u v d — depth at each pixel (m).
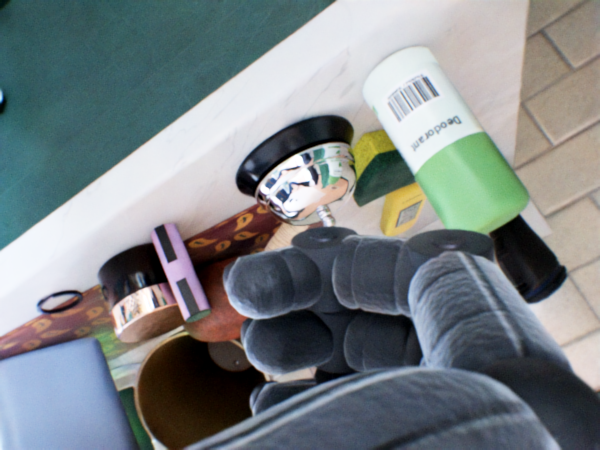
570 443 0.052
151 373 0.564
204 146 0.280
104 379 0.438
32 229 0.322
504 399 0.052
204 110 0.282
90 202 0.306
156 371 0.576
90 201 0.306
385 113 0.279
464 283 0.082
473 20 0.282
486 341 0.066
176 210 0.328
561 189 0.675
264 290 0.105
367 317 0.119
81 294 0.372
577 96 0.682
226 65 0.293
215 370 0.676
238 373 0.679
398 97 0.270
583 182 0.666
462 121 0.259
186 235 0.372
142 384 0.546
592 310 0.644
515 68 0.366
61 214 0.314
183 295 0.319
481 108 0.407
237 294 0.107
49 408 0.411
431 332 0.078
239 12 0.294
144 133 0.310
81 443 0.405
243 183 0.321
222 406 0.627
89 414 0.419
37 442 0.393
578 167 0.670
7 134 0.370
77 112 0.346
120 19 0.341
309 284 0.108
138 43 0.332
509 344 0.064
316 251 0.108
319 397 0.050
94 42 0.348
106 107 0.336
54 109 0.355
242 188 0.328
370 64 0.275
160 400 0.579
